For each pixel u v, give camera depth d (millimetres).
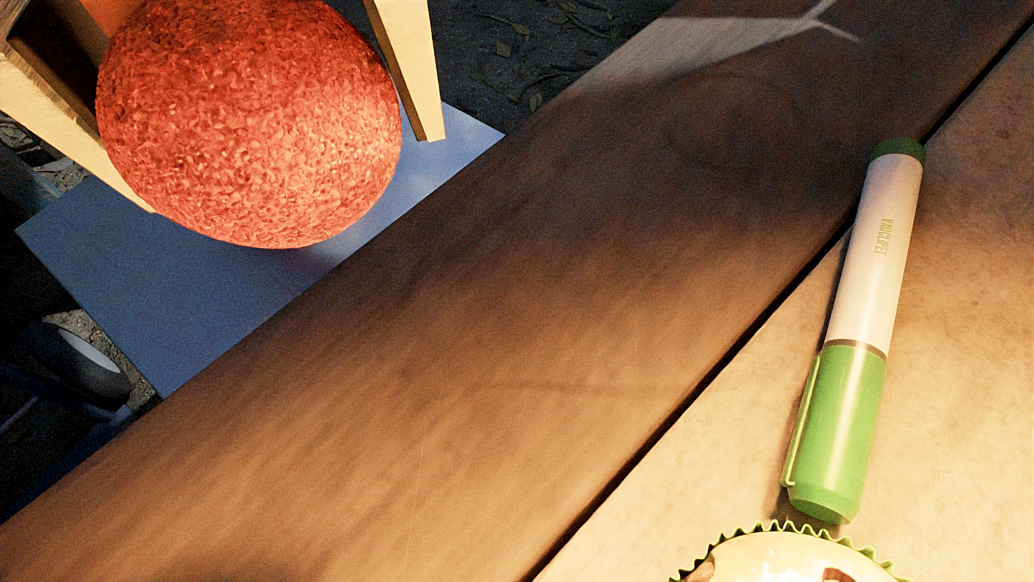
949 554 158
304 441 195
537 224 231
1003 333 189
